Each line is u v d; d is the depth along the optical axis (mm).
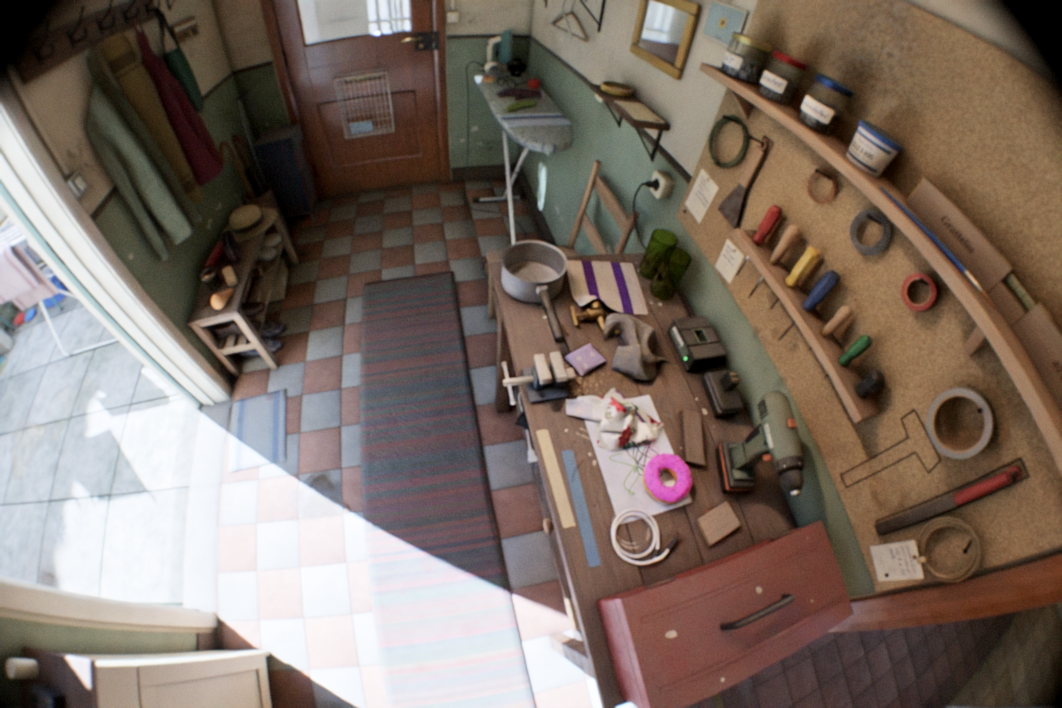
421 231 2337
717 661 463
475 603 1307
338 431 1611
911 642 1211
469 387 1770
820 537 567
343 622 1221
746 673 452
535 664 1213
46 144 494
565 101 1600
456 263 2197
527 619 1297
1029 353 240
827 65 424
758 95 512
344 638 1191
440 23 1662
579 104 1464
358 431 1620
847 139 451
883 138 342
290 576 1278
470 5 1610
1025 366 228
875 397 517
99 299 911
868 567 533
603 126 1313
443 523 1450
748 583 525
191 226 1161
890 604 476
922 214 348
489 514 1485
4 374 1492
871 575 525
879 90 359
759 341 809
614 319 929
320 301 1984
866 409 509
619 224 1247
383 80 1895
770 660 461
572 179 1739
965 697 999
